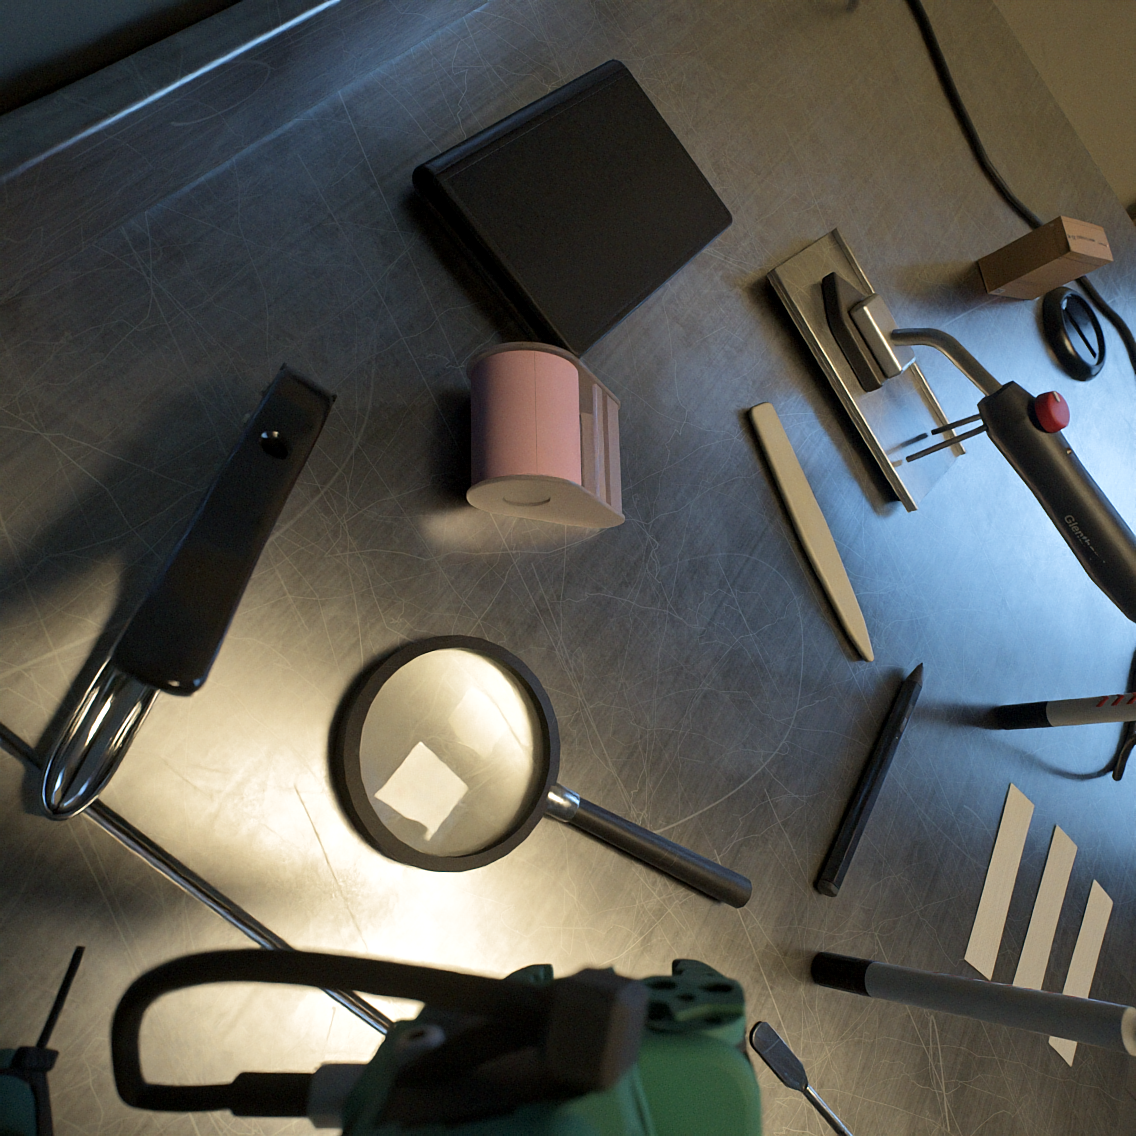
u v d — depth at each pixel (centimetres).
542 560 36.4
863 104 58.0
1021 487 58.5
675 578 40.2
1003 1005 31.8
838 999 40.2
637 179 41.9
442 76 38.9
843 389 48.3
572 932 33.6
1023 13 138.1
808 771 42.2
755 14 53.4
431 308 36.0
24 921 24.3
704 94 48.8
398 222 36.0
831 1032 39.6
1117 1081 50.9
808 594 44.9
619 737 36.6
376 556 32.4
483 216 36.3
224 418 30.4
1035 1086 46.7
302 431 25.6
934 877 45.6
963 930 46.0
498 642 34.4
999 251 60.4
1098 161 147.4
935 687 49.0
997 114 69.1
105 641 27.0
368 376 33.8
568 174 39.5
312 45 29.7
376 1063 14.3
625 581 38.6
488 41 40.8
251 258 32.2
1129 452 69.0
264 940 27.7
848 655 45.6
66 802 24.8
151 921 26.0
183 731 27.6
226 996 26.7
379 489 33.0
